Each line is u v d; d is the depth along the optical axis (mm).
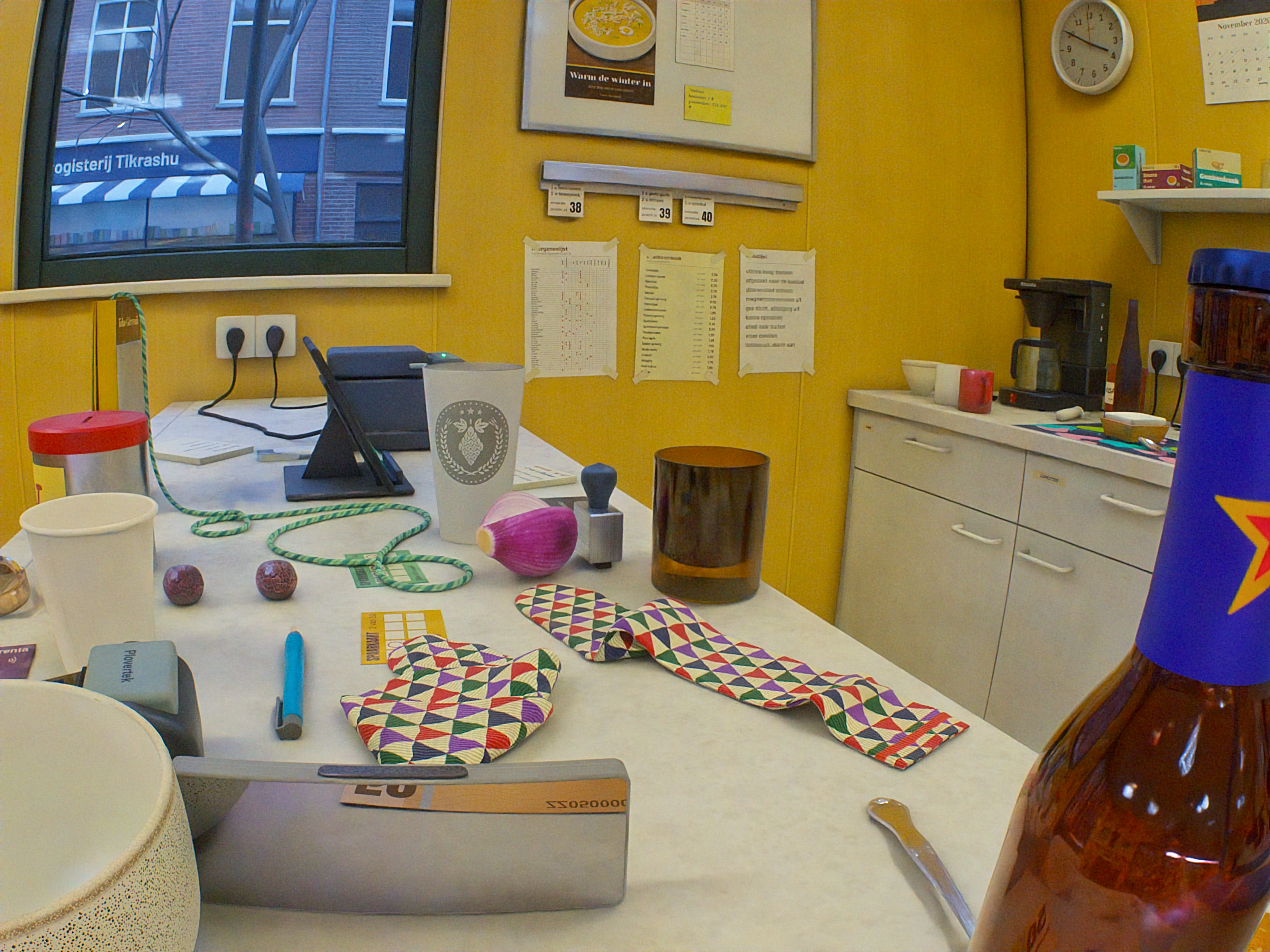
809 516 2178
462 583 619
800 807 346
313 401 1617
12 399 1449
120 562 404
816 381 2112
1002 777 360
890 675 482
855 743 396
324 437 911
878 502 2080
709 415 2024
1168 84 1707
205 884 248
